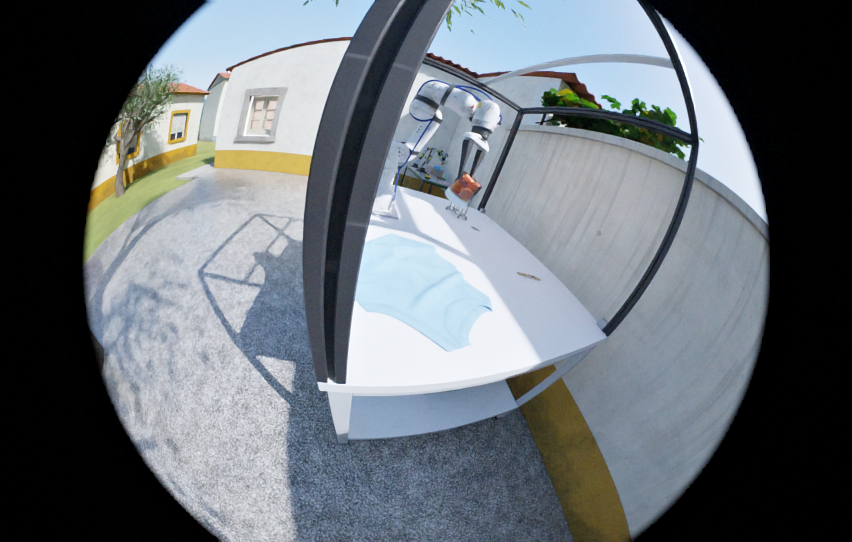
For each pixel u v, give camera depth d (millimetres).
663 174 421
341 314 147
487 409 831
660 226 482
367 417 649
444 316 403
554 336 465
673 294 398
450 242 765
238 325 879
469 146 516
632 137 907
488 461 732
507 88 2343
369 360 267
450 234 843
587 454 501
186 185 1779
